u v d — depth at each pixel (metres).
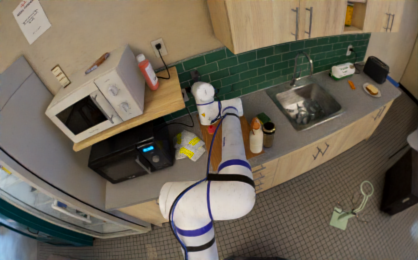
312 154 1.275
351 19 0.745
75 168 0.947
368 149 1.628
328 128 0.998
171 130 1.298
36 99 0.707
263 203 1.638
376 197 1.256
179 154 1.134
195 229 0.426
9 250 1.433
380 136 1.664
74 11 0.587
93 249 1.573
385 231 0.987
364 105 1.028
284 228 1.421
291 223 1.432
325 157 1.472
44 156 0.698
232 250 1.405
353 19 0.763
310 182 1.637
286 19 0.650
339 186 1.502
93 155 0.908
